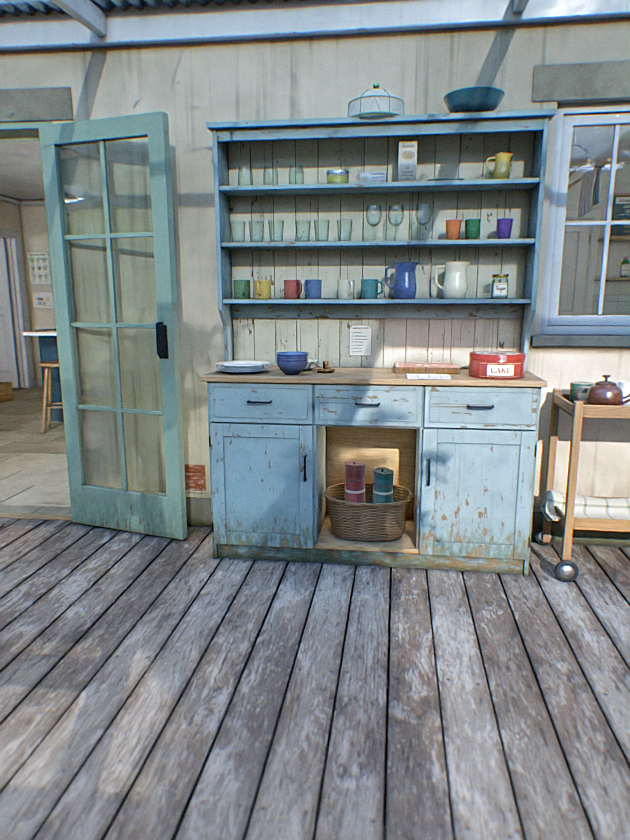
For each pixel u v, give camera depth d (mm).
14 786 1598
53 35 2962
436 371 2839
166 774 1632
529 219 2861
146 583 2721
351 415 2728
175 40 2907
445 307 2983
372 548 2858
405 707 1897
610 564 2914
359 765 1662
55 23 2950
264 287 2934
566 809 1525
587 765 1666
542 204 2684
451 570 2844
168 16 2880
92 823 1484
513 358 2621
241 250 3072
